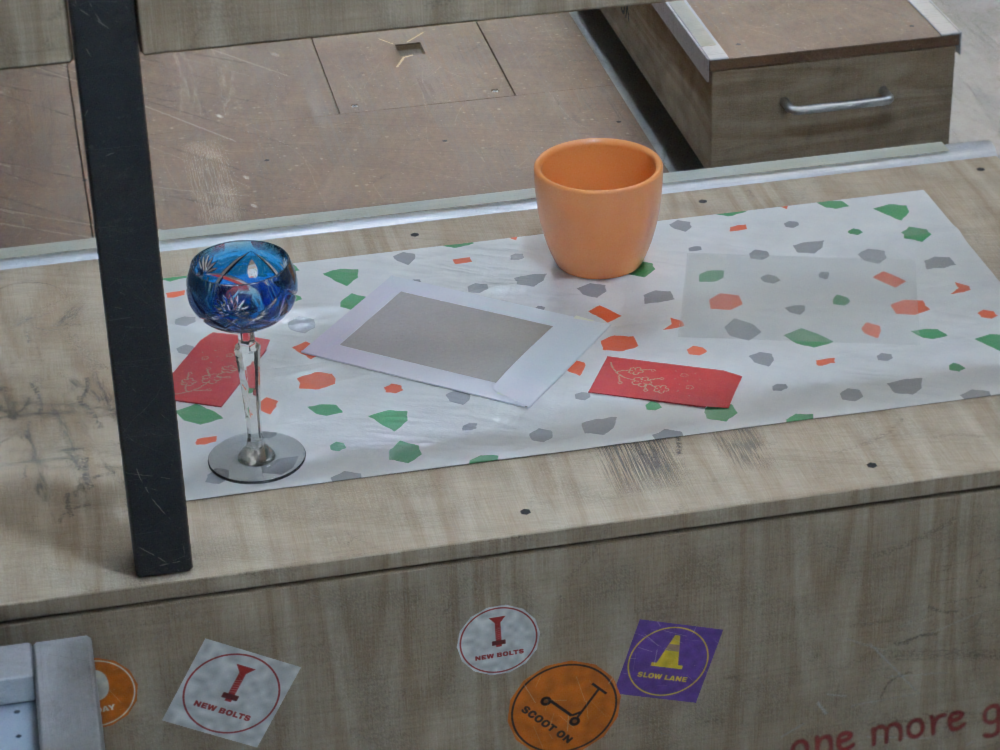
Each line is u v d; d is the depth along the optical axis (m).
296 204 3.895
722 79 3.850
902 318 2.276
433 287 2.348
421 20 1.775
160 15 1.734
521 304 2.320
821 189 2.515
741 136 3.905
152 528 1.929
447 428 2.130
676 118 4.093
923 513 2.061
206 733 2.024
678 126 4.087
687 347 2.241
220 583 1.956
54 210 3.900
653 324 2.279
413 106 4.210
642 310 2.303
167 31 1.741
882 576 2.084
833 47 3.863
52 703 1.647
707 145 3.921
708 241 2.420
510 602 2.021
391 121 4.157
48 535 2.007
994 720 2.186
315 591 1.978
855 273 2.354
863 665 2.127
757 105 3.884
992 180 2.522
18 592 1.939
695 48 3.889
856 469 2.060
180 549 1.943
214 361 2.237
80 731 1.620
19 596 1.934
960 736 2.187
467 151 4.047
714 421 2.129
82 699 1.650
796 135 3.924
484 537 1.988
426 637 2.021
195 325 2.296
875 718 2.158
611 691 2.085
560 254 2.350
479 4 1.778
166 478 1.910
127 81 1.749
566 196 2.302
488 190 3.919
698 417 2.136
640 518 2.008
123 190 1.788
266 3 1.746
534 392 2.174
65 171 4.022
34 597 1.932
